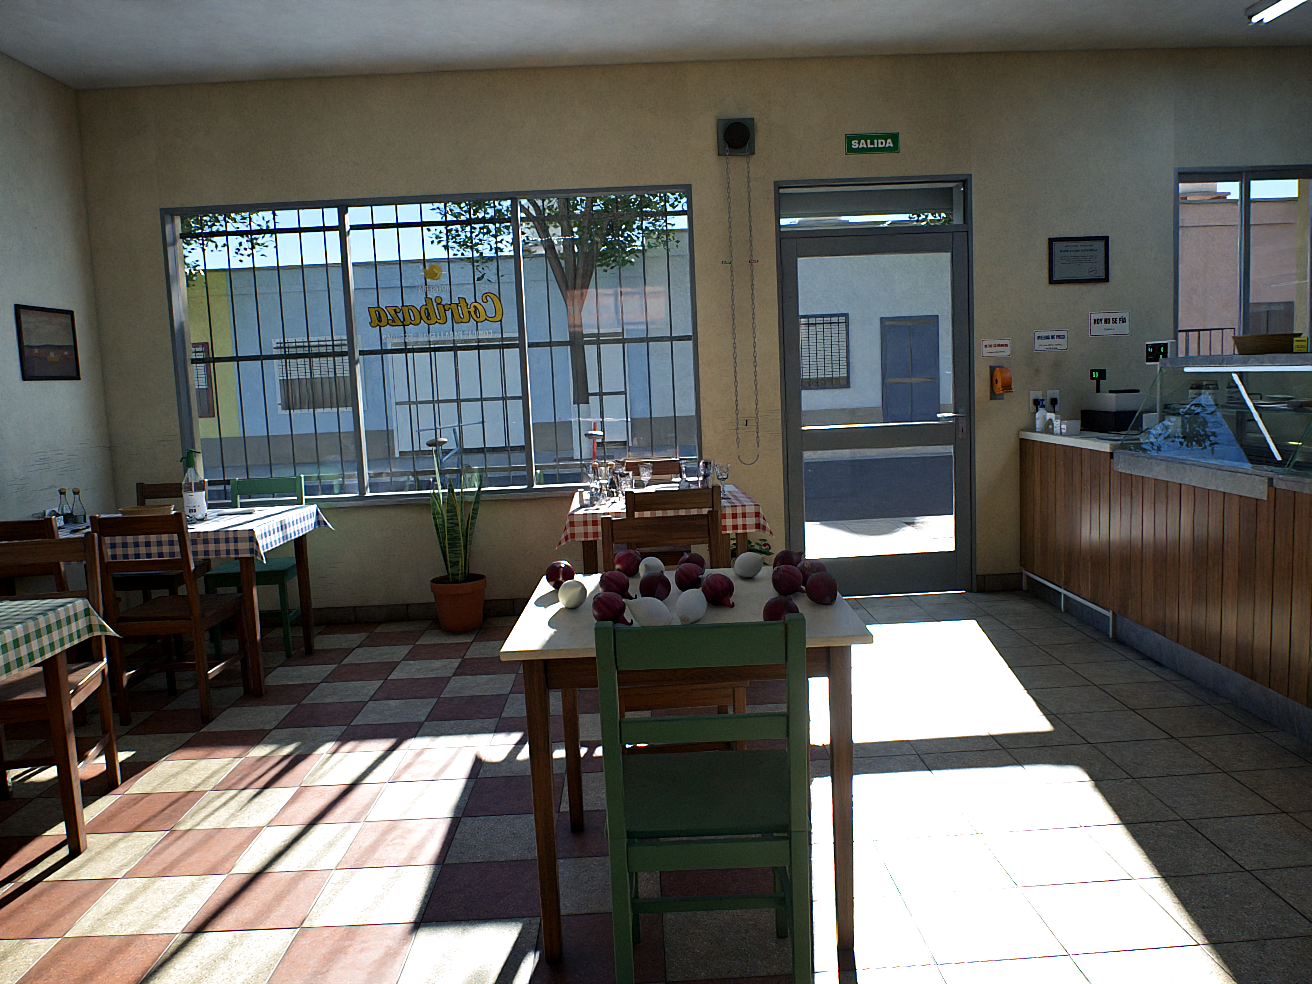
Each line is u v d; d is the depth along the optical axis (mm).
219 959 2314
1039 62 5398
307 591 4969
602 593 2291
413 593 5631
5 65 4652
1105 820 2818
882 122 5411
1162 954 2166
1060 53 5395
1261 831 2699
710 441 5582
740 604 2449
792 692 1813
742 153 5362
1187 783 3033
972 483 5647
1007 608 5307
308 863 2780
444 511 5584
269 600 5612
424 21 4566
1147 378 5612
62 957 2339
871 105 5399
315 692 4372
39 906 2584
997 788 3072
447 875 2682
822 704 3926
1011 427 5621
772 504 5632
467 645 5056
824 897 2485
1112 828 2768
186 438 5511
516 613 5649
